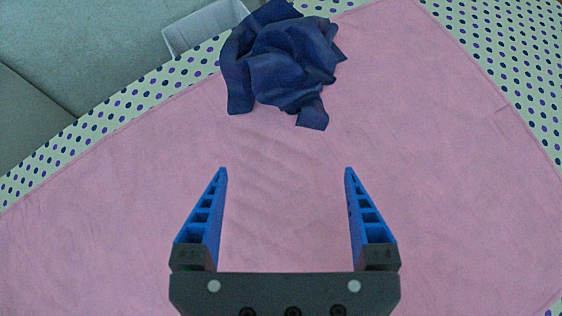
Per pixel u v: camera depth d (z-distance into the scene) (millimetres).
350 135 508
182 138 526
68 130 554
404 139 501
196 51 583
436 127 504
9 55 889
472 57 544
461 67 538
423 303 422
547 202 452
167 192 498
